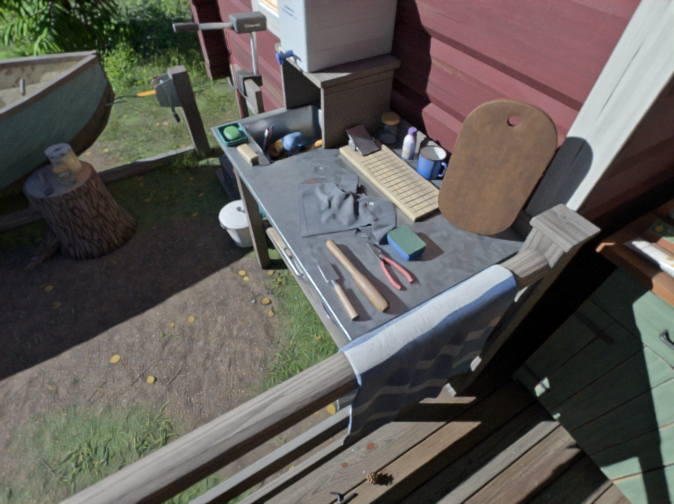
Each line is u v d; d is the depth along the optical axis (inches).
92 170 78.17
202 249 86.01
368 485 55.18
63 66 84.52
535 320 71.94
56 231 80.11
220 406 62.59
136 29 161.91
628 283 39.81
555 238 32.91
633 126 29.01
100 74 83.61
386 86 51.26
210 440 24.57
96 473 56.03
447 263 39.50
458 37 41.13
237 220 79.77
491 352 51.16
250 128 59.04
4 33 158.17
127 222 87.96
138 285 78.96
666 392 40.85
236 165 50.85
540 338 70.93
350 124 52.62
